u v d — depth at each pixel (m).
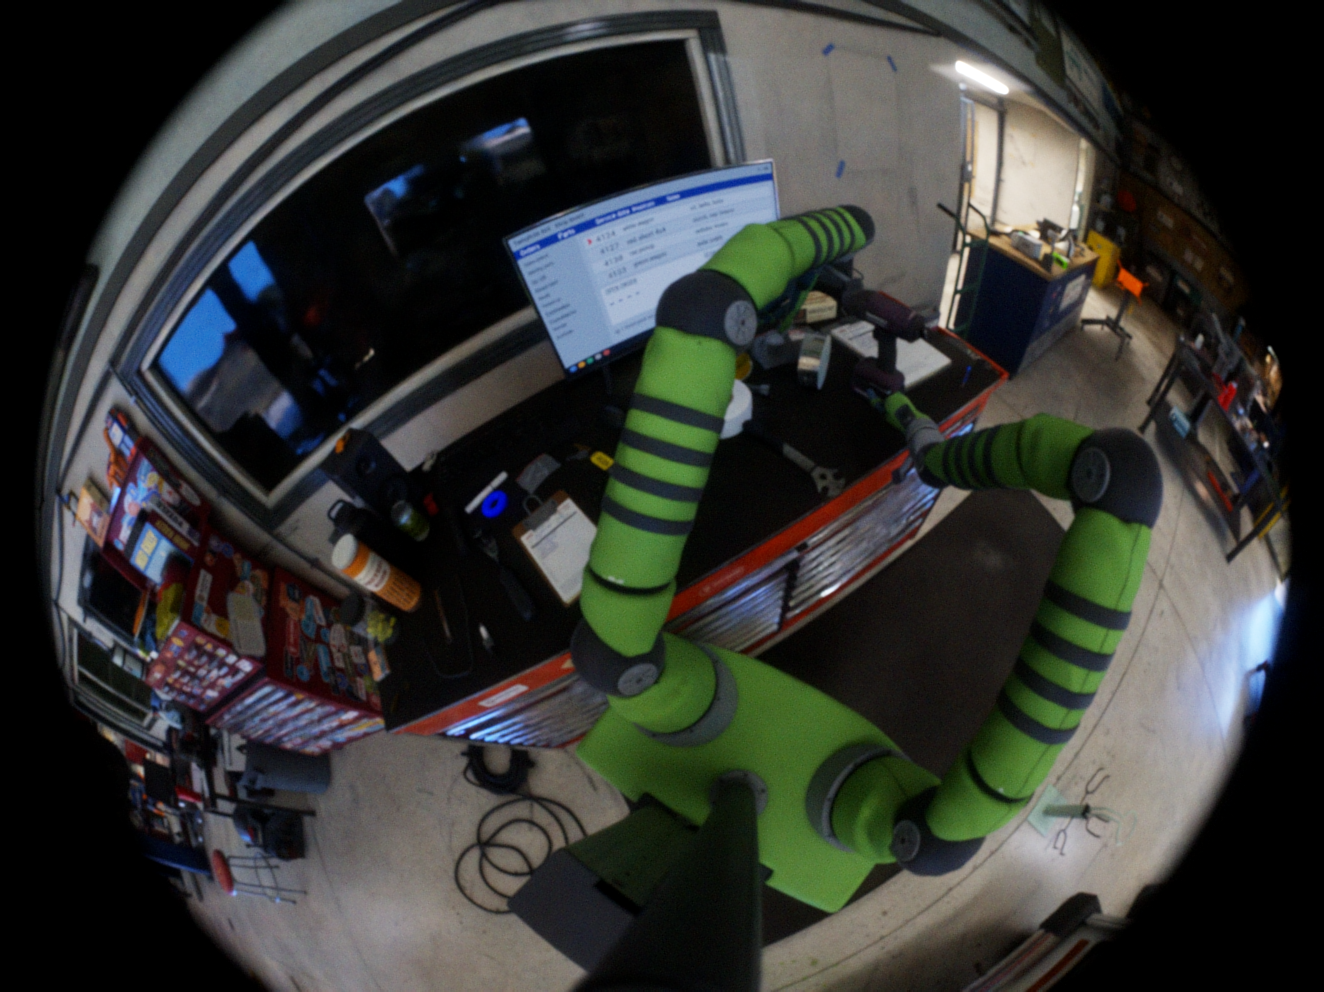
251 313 1.597
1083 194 1.908
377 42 0.281
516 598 0.712
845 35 0.637
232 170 0.286
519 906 0.203
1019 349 1.862
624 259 0.834
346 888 0.998
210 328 1.131
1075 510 0.205
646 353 0.376
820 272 0.554
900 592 1.573
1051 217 2.258
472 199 3.072
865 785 0.374
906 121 1.023
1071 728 0.166
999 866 0.708
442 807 1.372
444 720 0.682
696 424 0.361
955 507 1.721
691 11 0.526
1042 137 1.516
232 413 1.351
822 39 0.661
